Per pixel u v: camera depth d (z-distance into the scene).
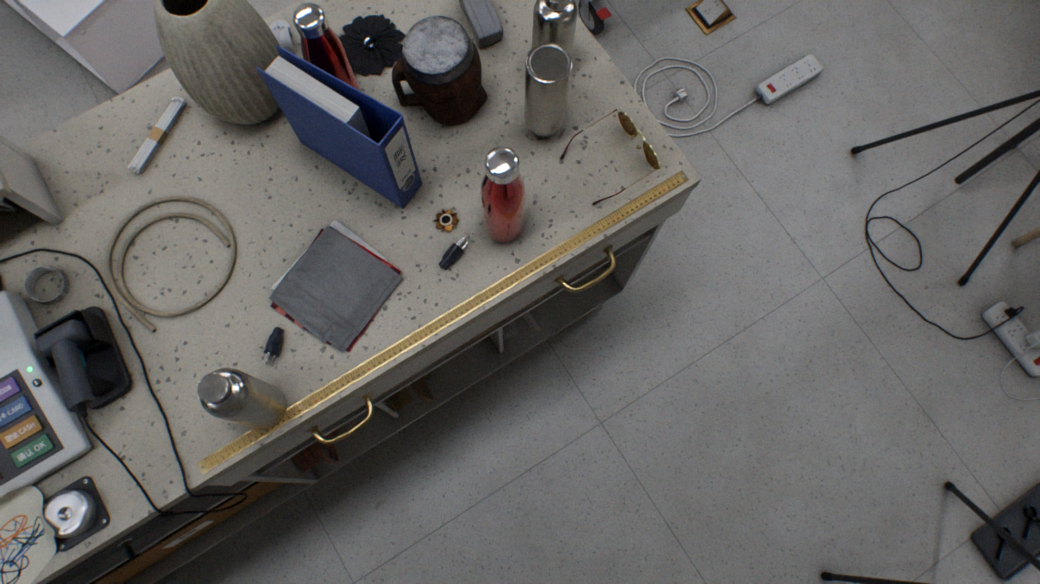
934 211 2.262
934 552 1.994
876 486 2.041
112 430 1.200
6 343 1.172
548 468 2.057
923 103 2.362
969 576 1.977
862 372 2.128
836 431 2.082
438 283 1.267
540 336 2.048
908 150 2.317
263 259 1.279
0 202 1.254
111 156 1.332
